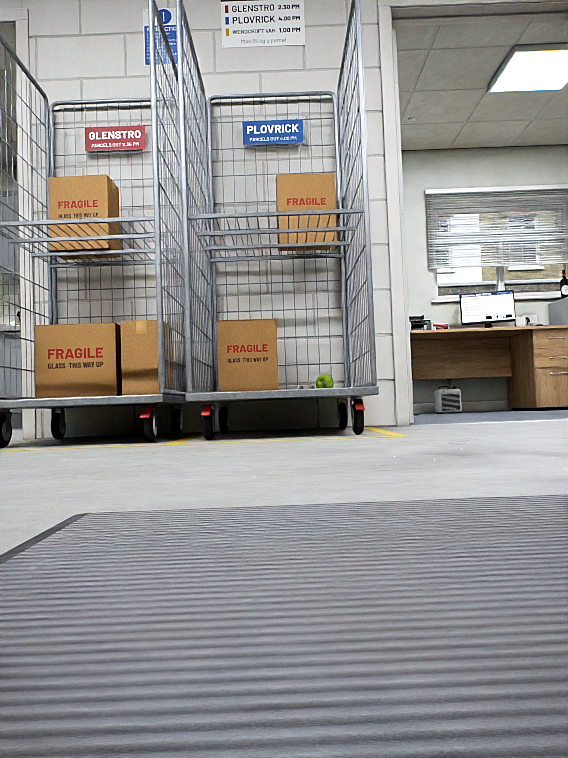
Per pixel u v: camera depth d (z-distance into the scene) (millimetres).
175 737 207
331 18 3198
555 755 189
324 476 1016
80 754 199
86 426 3108
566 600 332
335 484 909
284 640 289
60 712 227
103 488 963
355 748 196
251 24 3196
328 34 3195
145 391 2725
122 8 3206
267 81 3185
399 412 3088
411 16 3268
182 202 2352
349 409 3106
